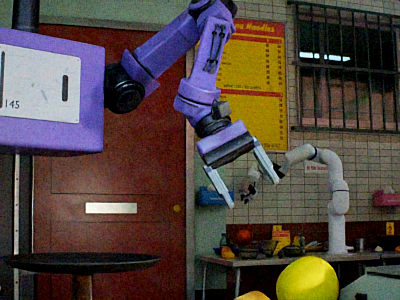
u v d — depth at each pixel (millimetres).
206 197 3676
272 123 3989
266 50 4034
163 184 3679
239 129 1121
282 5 4116
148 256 633
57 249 3440
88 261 624
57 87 1289
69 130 1302
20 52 1235
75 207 3505
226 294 3772
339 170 3504
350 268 4067
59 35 3581
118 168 3603
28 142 1234
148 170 3659
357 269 3498
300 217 3987
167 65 1436
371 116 4204
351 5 4298
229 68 3935
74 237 3478
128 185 3611
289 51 4093
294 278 998
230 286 3785
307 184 4029
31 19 1314
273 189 3947
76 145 1311
